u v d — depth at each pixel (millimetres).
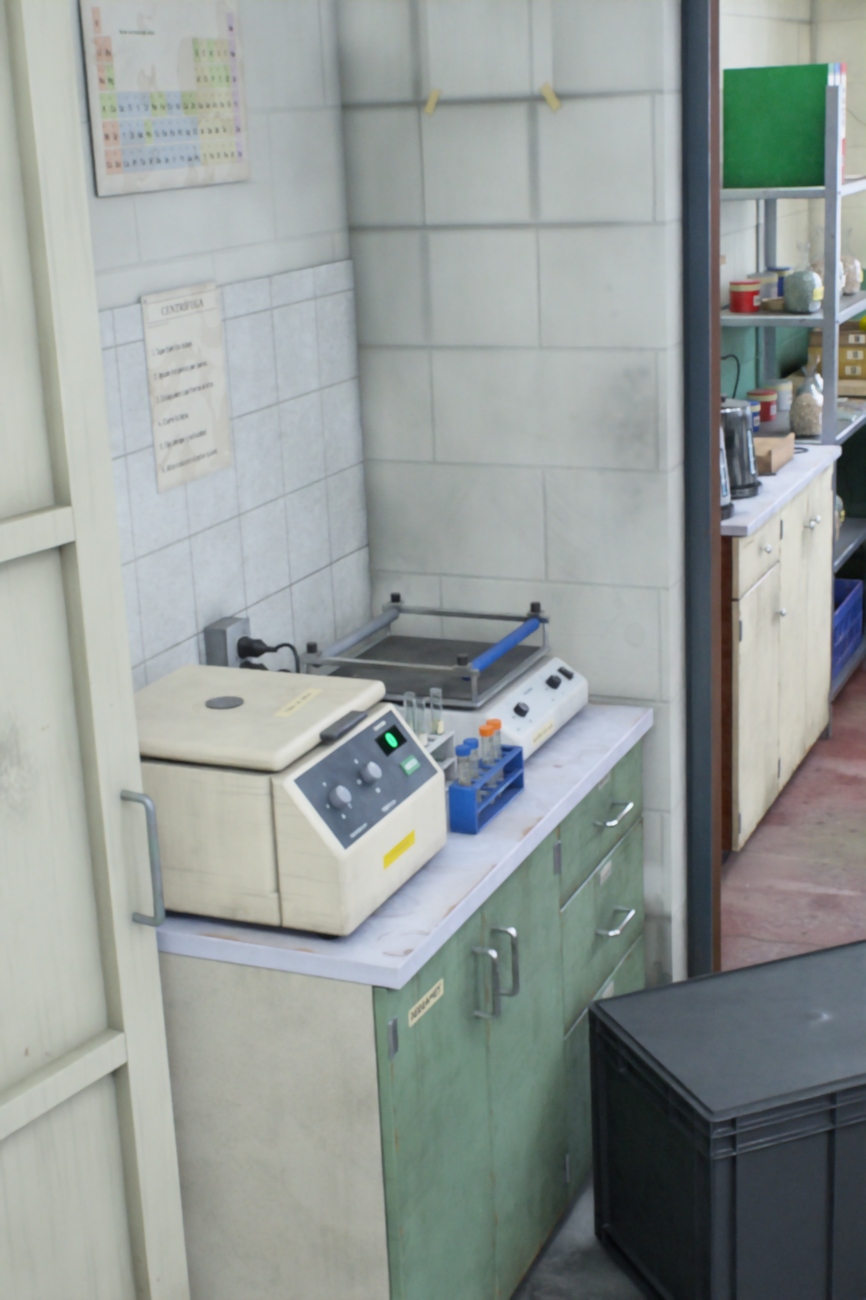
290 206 2993
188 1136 2469
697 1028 2864
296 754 2321
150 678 2698
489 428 3183
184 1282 2458
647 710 3158
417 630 3345
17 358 2058
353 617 3301
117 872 2253
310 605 3145
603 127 2963
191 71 2678
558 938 2863
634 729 3081
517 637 3061
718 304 3177
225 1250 2498
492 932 2600
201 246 2753
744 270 5598
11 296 2040
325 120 3082
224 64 2760
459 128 3059
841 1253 2773
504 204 3063
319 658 2973
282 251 2980
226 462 2850
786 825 4753
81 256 2081
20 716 2127
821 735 5374
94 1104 2311
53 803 2188
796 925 4183
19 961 2173
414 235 3141
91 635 2167
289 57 2955
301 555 3102
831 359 5069
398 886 2440
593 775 2899
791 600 4740
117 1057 2295
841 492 6543
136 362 2605
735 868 4505
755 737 4489
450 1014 2478
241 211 2852
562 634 3233
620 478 3113
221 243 2804
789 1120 2673
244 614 2939
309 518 3119
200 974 2386
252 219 2885
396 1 3042
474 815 2646
